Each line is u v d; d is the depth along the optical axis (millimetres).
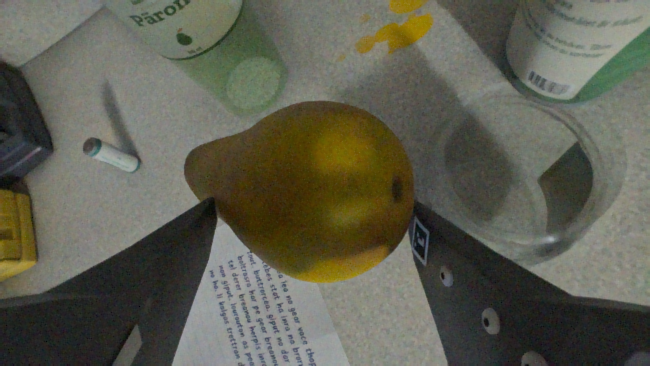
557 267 195
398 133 242
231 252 253
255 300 239
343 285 226
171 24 175
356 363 212
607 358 50
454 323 95
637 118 204
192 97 300
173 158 289
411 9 264
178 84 309
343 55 270
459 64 243
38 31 360
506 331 72
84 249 291
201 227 111
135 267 82
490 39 241
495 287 76
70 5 355
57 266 295
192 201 273
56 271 294
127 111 318
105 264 82
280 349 226
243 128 278
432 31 255
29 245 301
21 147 309
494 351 77
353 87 261
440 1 260
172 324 97
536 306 63
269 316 234
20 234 301
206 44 196
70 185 315
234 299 243
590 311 52
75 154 324
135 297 79
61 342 58
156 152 296
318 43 279
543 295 73
